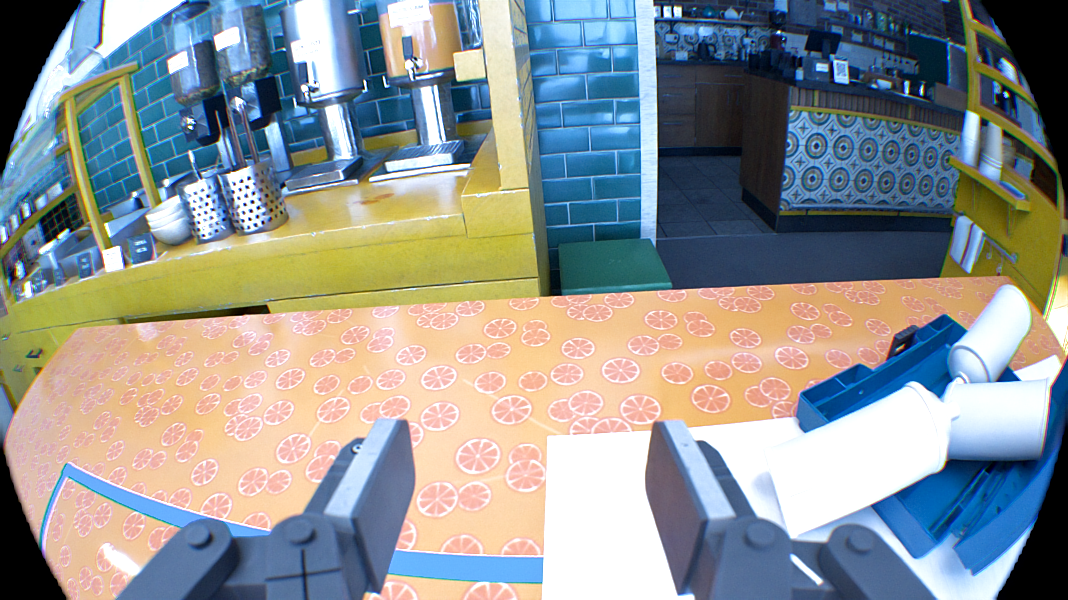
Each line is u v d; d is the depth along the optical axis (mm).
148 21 952
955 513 210
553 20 1076
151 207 905
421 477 355
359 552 72
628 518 303
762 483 308
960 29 2746
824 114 2044
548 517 311
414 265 701
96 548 257
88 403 453
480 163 781
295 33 838
